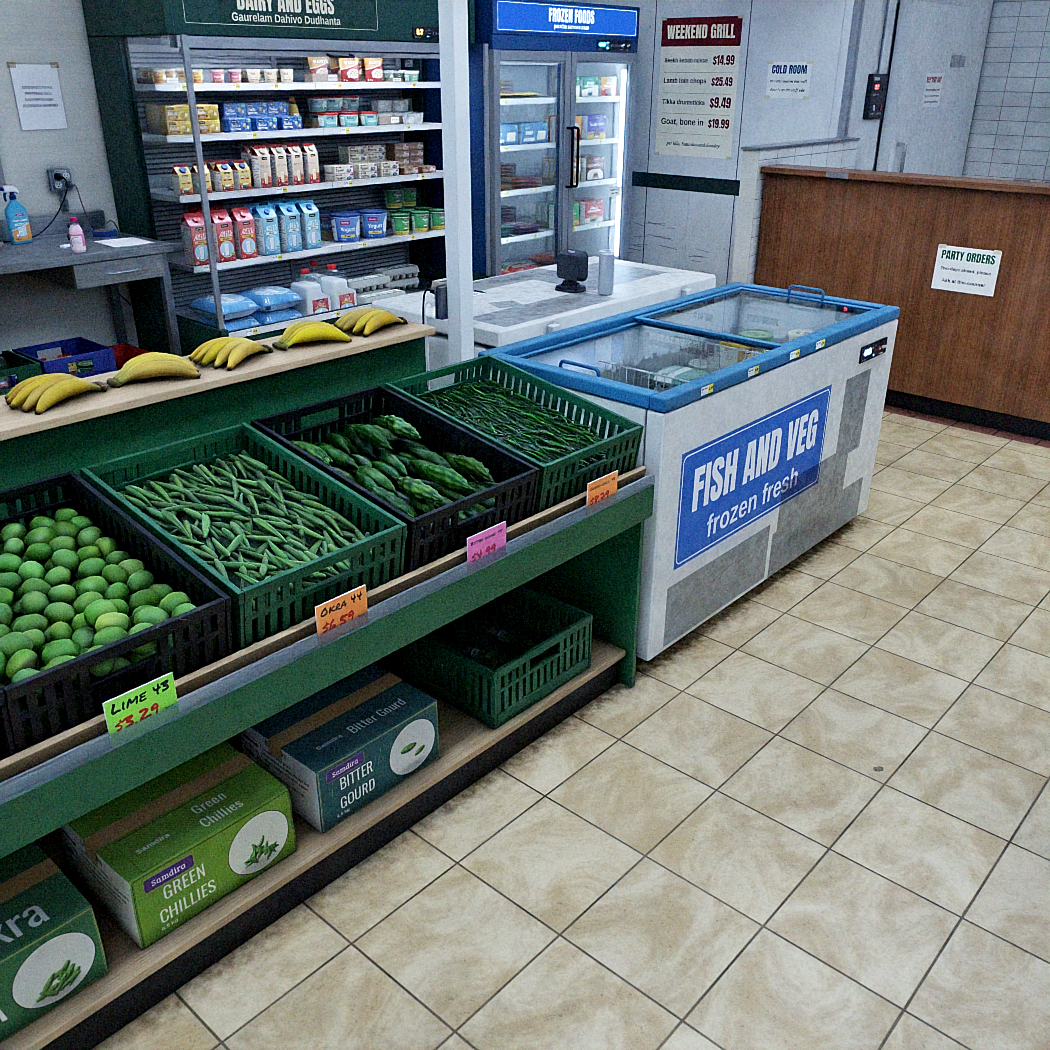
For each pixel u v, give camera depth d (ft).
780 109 20.645
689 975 6.427
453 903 6.968
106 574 5.971
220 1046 5.941
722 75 21.261
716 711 9.070
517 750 8.491
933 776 8.255
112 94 15.330
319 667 6.110
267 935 6.701
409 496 7.284
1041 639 10.256
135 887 5.921
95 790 5.146
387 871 7.241
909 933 6.752
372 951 6.586
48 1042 5.583
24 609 5.658
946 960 6.549
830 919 6.858
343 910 6.904
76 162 15.872
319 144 18.550
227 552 6.268
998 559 11.929
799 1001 6.253
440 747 7.938
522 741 8.510
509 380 9.125
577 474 7.807
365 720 7.337
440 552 6.902
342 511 7.058
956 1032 6.059
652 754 8.496
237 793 6.593
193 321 15.956
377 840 7.400
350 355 8.312
